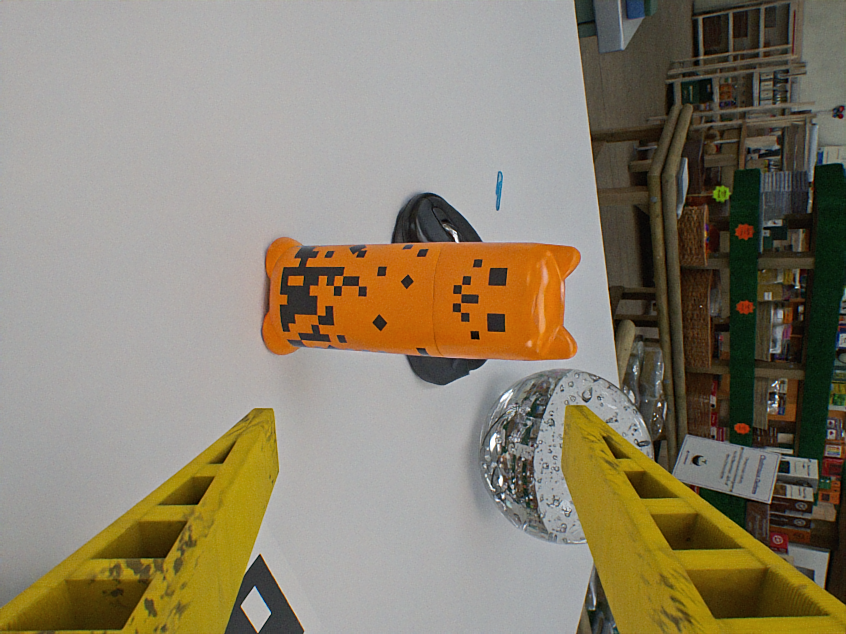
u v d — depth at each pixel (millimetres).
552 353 185
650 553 77
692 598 70
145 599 69
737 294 3567
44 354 159
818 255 3259
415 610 340
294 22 239
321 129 256
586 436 108
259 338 228
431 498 353
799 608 71
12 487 153
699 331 3606
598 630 1905
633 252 5756
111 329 176
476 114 392
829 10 9109
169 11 189
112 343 176
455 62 364
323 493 264
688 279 3610
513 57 446
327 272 213
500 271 185
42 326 158
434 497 356
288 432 244
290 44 238
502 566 457
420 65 327
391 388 311
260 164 226
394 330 201
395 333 202
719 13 9312
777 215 3322
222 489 92
